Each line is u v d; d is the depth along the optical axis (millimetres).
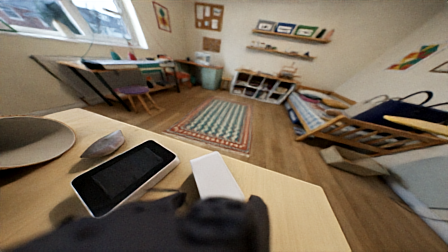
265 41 1949
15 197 121
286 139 1399
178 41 2171
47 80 996
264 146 1216
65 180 141
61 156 166
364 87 1682
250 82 2414
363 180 1026
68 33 1000
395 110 912
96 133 213
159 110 1511
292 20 1651
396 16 1358
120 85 1514
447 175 798
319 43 1759
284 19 1668
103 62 936
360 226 701
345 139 1138
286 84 2418
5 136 156
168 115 1440
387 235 682
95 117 252
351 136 1124
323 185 913
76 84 1133
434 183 829
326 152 1193
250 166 205
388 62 1525
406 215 808
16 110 923
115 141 174
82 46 1092
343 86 2072
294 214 149
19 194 123
